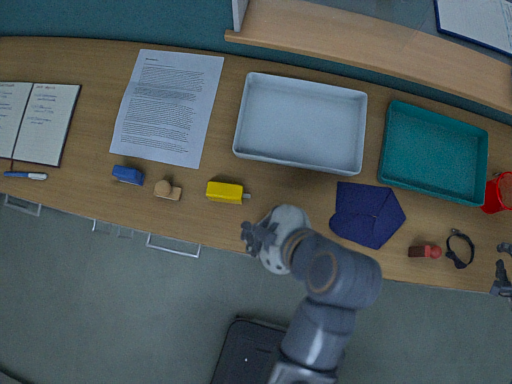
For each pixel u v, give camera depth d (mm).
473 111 873
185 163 841
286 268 474
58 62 893
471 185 832
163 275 1672
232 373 1346
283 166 841
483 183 792
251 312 1644
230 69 884
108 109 866
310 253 420
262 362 1356
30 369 1564
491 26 831
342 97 861
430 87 829
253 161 843
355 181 835
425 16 843
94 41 903
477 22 831
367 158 845
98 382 1567
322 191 831
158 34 858
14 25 858
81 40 904
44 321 1618
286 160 840
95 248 1691
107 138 852
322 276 379
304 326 378
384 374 1584
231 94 872
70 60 893
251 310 1646
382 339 1617
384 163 840
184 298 1654
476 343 1601
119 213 820
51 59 895
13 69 892
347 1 845
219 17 752
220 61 887
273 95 869
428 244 809
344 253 375
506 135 861
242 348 1366
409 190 824
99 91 875
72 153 846
